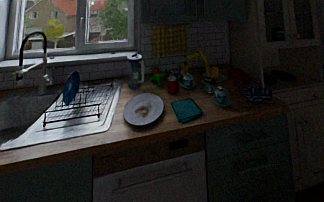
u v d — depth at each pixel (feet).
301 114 3.413
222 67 4.374
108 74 3.824
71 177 1.854
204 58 3.714
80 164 1.890
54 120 2.306
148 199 2.008
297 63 4.329
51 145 1.920
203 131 2.259
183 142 2.176
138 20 4.163
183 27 4.186
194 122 2.256
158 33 3.970
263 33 3.446
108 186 1.927
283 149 2.528
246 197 2.297
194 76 3.823
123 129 2.154
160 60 4.148
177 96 2.950
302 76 4.085
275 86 3.596
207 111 2.494
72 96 2.833
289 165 2.517
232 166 2.306
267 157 2.448
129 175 1.992
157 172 2.070
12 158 1.759
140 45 4.086
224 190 2.238
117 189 1.840
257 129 2.468
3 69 3.294
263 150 2.447
